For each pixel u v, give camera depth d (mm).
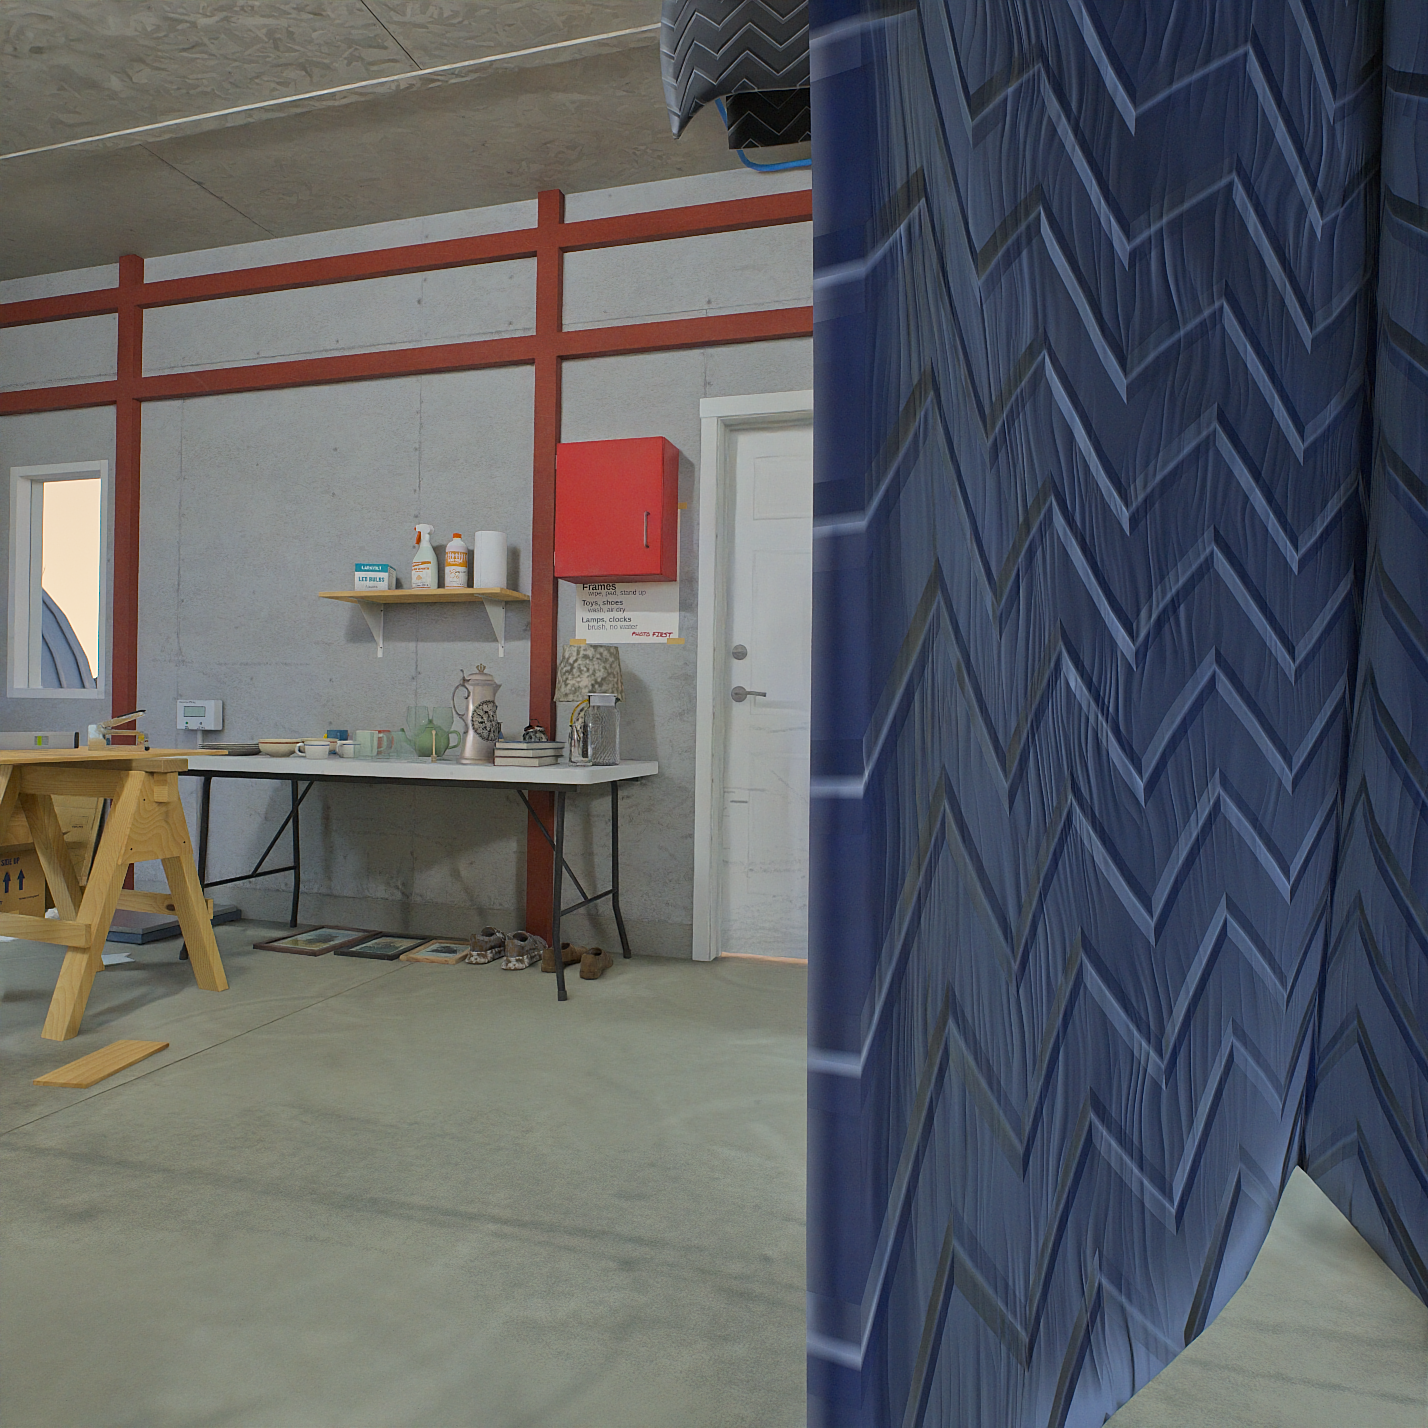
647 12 2789
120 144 3460
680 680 3642
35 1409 1237
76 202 3885
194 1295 1487
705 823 3599
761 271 3556
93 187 3771
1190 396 261
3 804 2997
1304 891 303
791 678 3625
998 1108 170
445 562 3787
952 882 155
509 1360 1351
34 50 2983
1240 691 274
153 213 3965
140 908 3162
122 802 2817
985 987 168
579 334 3706
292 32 2892
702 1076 2439
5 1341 1369
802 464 3617
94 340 4447
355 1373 1318
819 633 125
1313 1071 321
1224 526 271
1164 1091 230
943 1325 143
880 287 133
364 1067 2461
